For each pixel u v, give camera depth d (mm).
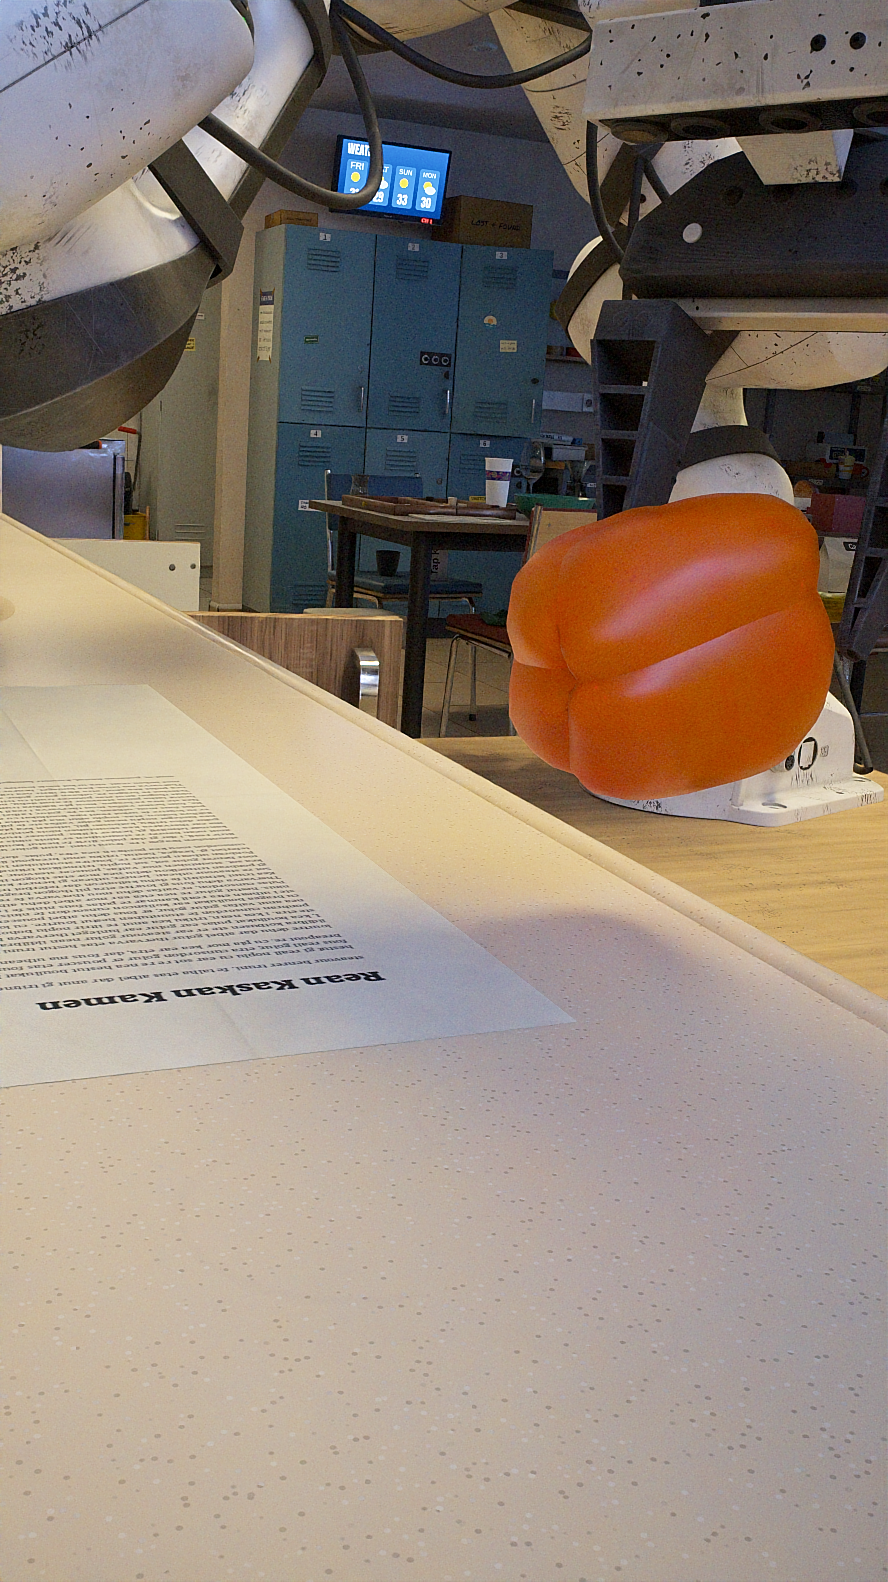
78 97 374
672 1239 250
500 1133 284
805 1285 238
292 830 479
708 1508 186
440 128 6991
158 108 392
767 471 967
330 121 6779
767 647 361
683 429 433
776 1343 222
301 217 6484
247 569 7049
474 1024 334
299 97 590
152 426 8878
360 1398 204
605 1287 234
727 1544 180
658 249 416
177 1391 203
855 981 703
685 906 423
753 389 8024
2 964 350
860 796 1047
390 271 6593
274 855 451
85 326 477
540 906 420
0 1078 292
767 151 385
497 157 7137
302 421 6601
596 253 987
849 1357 220
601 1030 336
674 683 352
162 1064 303
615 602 352
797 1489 191
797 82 347
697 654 354
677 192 417
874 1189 271
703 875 859
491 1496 186
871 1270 244
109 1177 258
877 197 380
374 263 6570
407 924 397
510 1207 257
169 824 477
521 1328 222
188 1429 195
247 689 716
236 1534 177
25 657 764
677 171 857
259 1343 214
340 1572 172
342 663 1320
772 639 362
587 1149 280
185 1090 293
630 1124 291
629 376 444
